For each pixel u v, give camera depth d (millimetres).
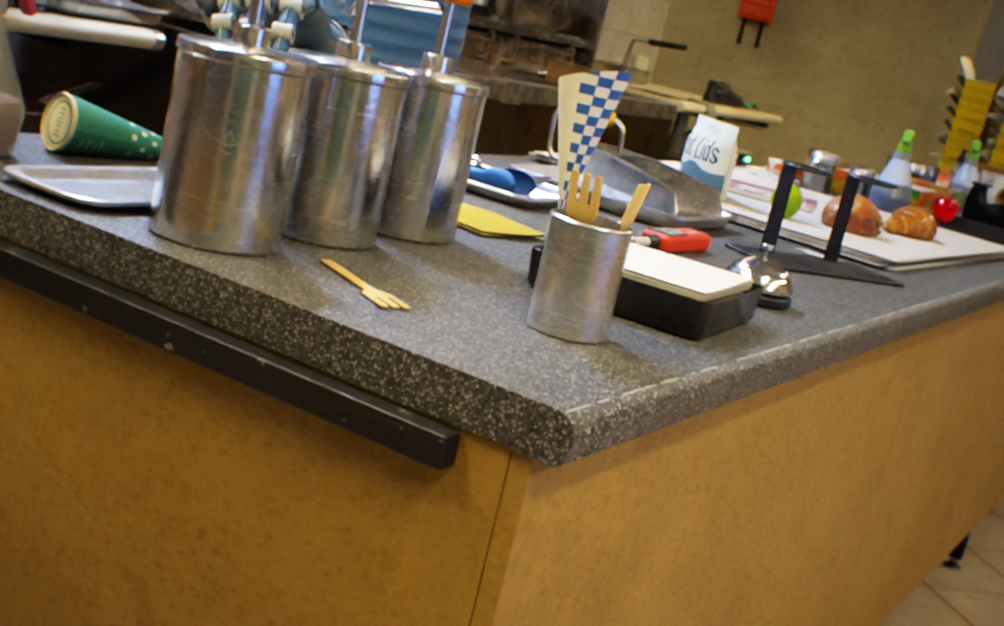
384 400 1009
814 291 1709
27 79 3470
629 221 1135
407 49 2557
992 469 3130
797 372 1368
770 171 3203
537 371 1016
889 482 2103
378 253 1305
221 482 1096
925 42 7236
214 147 1123
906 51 7289
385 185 1302
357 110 1243
